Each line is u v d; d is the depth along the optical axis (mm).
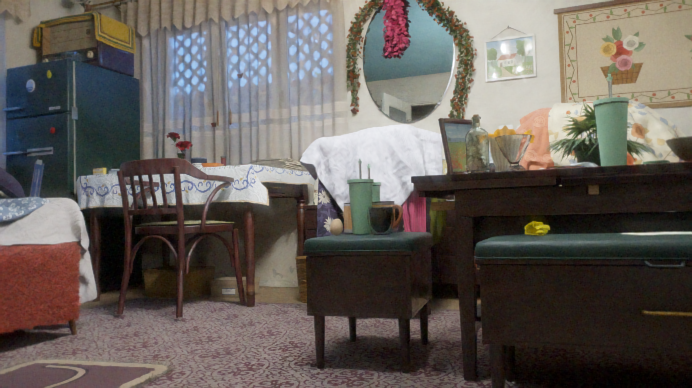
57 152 3649
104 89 3922
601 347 1232
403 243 1678
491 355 1335
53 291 2263
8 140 3822
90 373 1771
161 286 3541
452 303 3009
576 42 3258
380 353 1946
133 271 4111
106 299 3537
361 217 1848
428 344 2060
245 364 1850
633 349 1209
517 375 1642
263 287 3924
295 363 1845
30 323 2147
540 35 3342
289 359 1899
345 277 1738
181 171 2725
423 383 1590
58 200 2476
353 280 1730
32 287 2170
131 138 4147
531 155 2691
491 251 1314
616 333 1222
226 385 1623
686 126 3048
